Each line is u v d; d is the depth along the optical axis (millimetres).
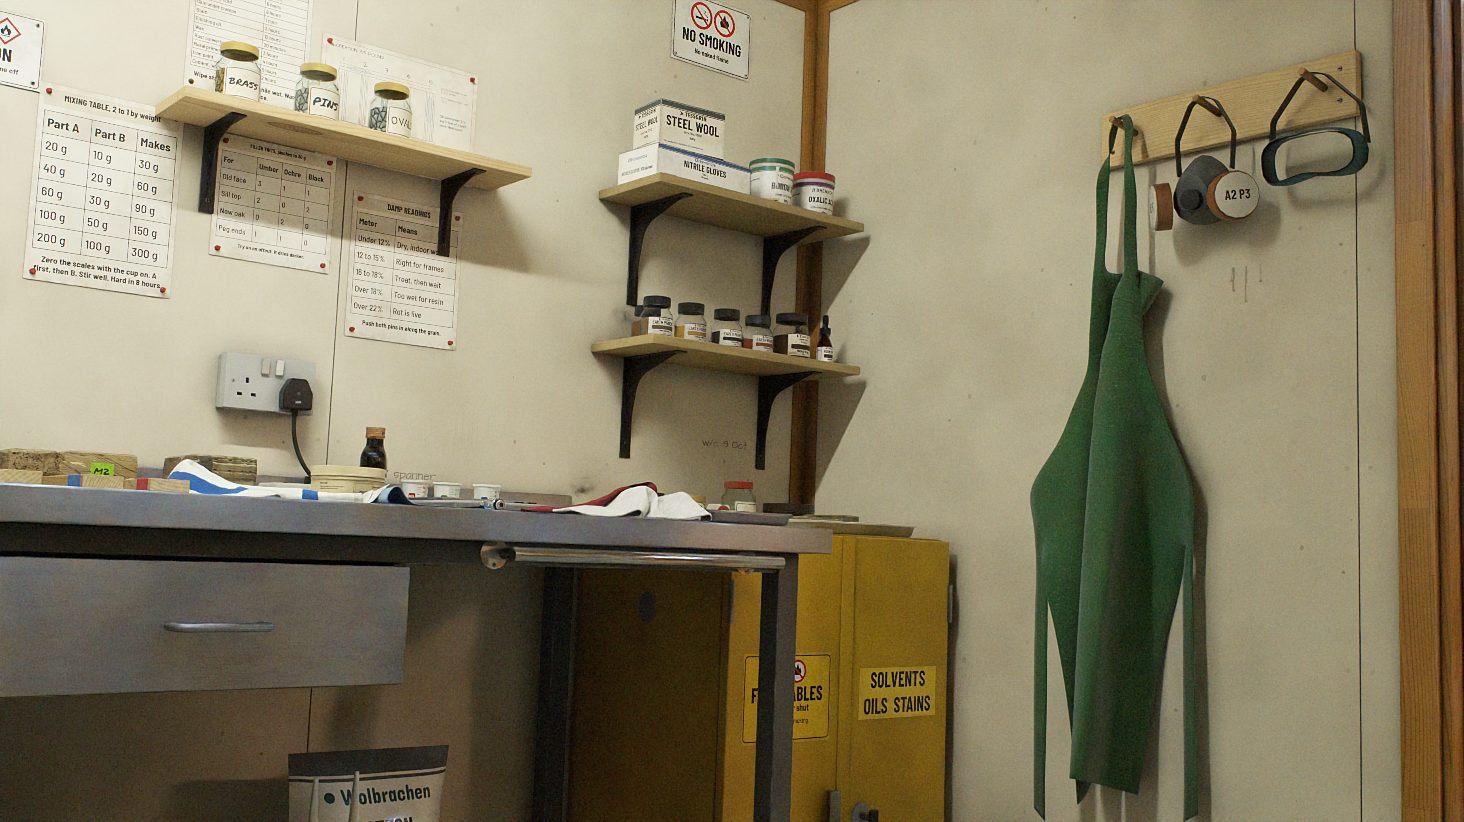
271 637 1552
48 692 1403
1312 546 2130
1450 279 2021
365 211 2396
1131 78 2465
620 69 2764
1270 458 2196
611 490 2695
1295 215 2202
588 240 2693
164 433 2161
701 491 2838
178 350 2182
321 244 2342
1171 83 2401
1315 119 2173
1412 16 2072
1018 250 2623
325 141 2280
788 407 3004
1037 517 2344
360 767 2117
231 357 2195
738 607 2299
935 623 2603
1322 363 2145
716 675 2296
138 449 2135
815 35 3114
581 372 2665
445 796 2434
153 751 2125
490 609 2511
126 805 2096
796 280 3039
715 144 2714
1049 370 2542
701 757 2305
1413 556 1997
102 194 2120
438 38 2507
